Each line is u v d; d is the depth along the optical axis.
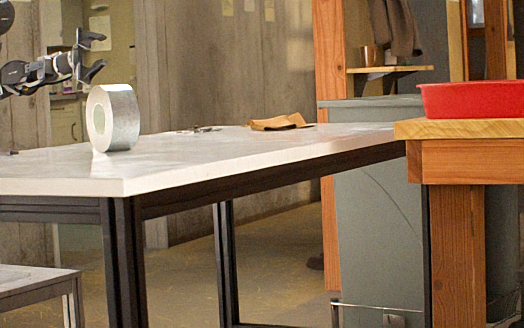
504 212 3.387
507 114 1.967
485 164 1.971
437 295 2.080
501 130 1.939
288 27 7.544
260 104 7.145
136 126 2.147
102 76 9.034
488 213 3.356
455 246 2.053
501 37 7.082
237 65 6.859
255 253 5.759
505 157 1.952
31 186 1.628
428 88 2.044
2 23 2.727
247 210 6.966
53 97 8.524
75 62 2.689
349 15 4.613
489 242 3.365
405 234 3.217
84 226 7.203
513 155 1.945
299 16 7.712
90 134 2.222
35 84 2.722
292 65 7.597
